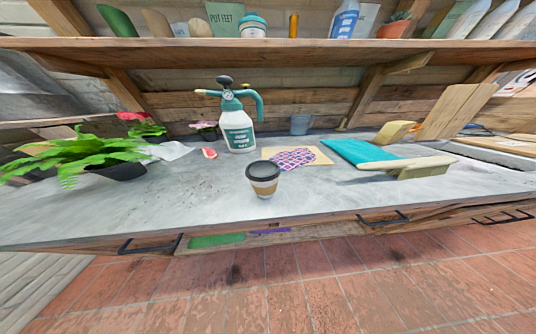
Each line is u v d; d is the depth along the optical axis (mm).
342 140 501
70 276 616
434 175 279
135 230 178
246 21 298
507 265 629
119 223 189
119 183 286
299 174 299
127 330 481
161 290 581
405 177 265
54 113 403
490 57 459
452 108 394
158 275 632
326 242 754
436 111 395
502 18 346
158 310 525
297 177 288
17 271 491
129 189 265
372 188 246
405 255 681
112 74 431
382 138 452
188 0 371
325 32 455
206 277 619
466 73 622
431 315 492
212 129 528
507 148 374
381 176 282
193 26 296
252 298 549
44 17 328
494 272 605
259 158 389
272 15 411
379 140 463
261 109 375
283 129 732
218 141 569
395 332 459
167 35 316
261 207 210
